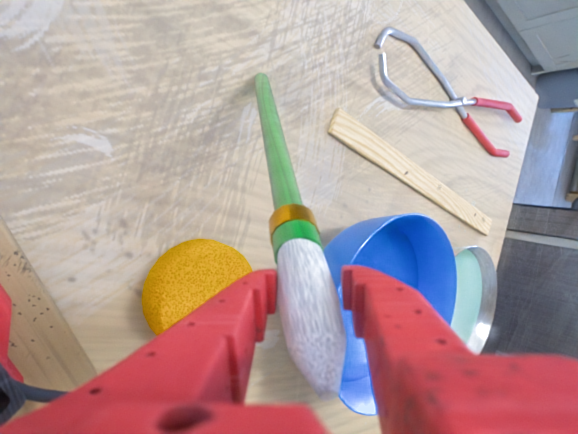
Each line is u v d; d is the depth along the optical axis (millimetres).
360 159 316
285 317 88
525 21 1975
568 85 2334
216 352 58
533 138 2581
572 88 2320
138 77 202
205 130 229
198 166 229
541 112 2605
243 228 254
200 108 225
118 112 198
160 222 219
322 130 286
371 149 315
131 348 218
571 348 755
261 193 259
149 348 60
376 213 338
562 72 2385
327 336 79
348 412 351
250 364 77
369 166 324
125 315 214
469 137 418
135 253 213
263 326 86
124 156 202
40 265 185
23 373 172
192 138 224
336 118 286
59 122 183
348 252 237
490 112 440
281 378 293
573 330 760
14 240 169
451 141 397
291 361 298
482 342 457
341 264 234
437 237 297
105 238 202
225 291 81
